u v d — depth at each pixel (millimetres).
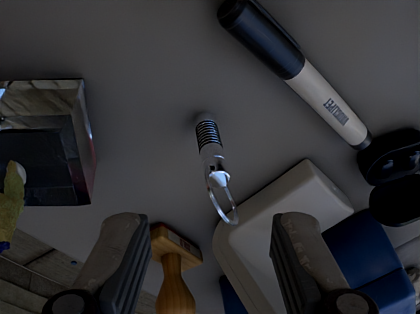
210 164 157
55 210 228
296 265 71
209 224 267
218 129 199
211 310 410
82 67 157
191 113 188
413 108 211
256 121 199
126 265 72
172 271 247
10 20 132
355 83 189
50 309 56
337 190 246
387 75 188
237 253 232
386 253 256
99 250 77
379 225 276
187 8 145
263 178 237
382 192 240
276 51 148
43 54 148
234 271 223
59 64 153
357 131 195
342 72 182
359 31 164
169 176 221
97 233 254
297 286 67
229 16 134
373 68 183
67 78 159
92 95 169
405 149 214
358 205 286
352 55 175
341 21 159
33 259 1583
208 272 328
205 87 177
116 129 187
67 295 59
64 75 158
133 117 183
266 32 141
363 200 282
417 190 233
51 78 157
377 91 196
